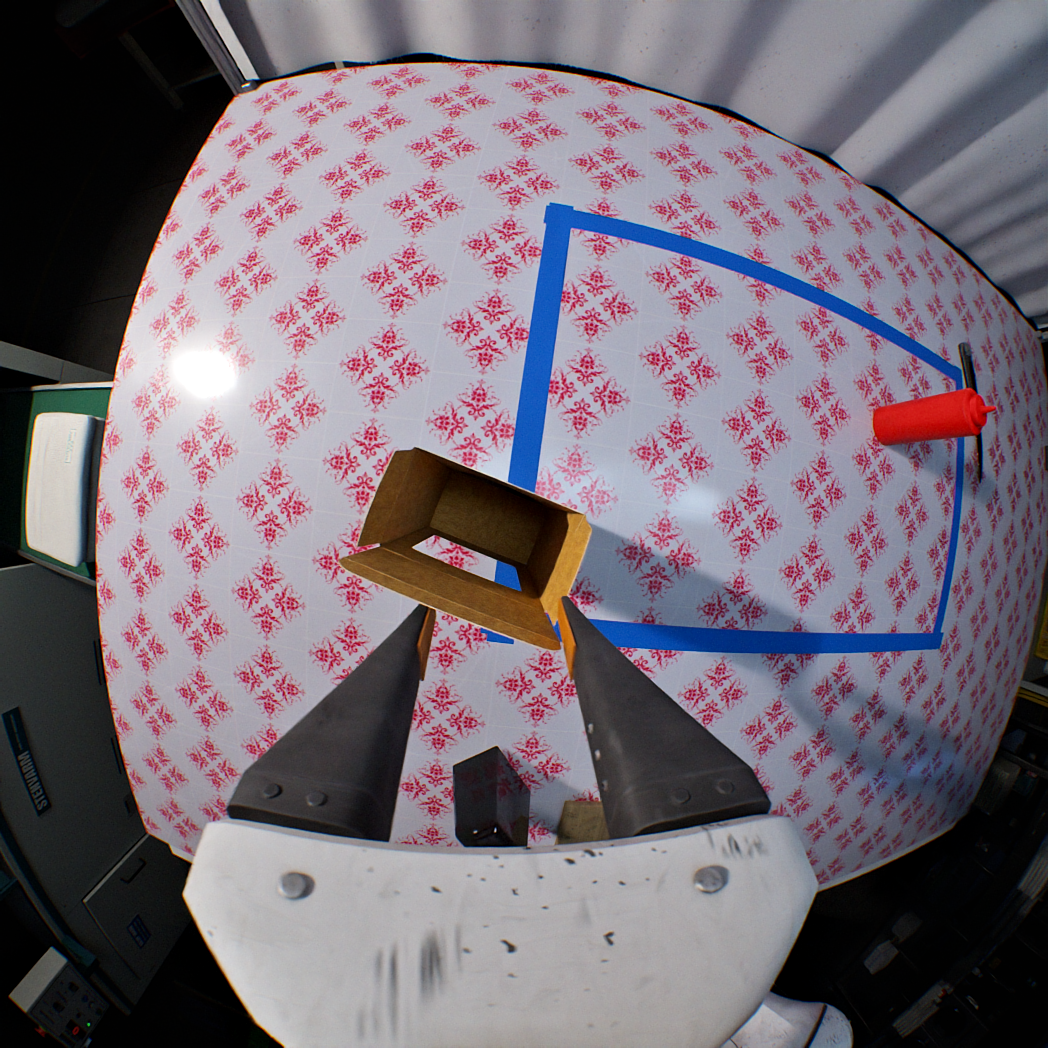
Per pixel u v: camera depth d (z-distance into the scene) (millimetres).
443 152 402
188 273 387
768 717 466
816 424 450
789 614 459
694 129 420
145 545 403
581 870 62
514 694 441
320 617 423
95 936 436
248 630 418
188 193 376
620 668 140
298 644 423
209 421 403
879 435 449
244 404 405
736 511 447
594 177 417
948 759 516
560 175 414
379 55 370
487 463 427
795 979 1562
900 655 481
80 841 591
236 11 203
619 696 125
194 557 409
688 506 443
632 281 427
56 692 675
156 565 405
